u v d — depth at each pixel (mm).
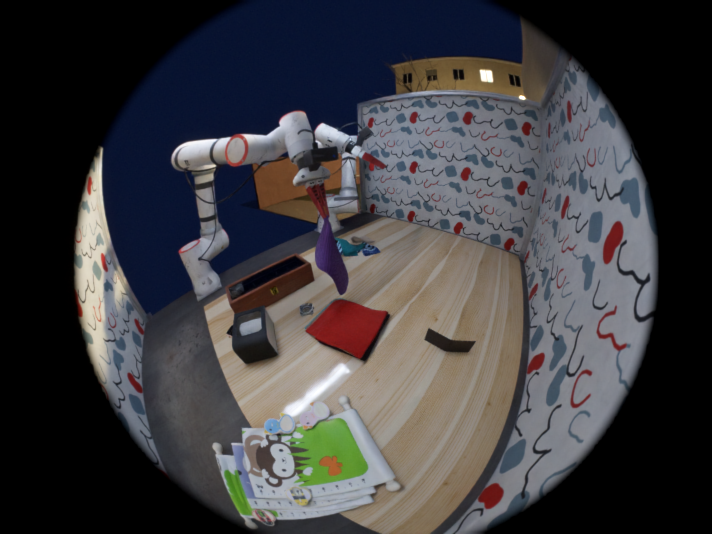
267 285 522
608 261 94
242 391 286
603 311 88
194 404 204
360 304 559
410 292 599
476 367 339
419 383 331
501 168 682
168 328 380
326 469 163
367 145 1142
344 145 586
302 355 399
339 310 509
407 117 863
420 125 846
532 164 548
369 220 1260
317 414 264
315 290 620
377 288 624
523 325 414
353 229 1115
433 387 317
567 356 150
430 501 88
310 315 519
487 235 902
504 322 441
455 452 177
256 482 94
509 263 730
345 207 1001
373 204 1362
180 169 327
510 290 563
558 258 326
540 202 577
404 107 834
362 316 488
